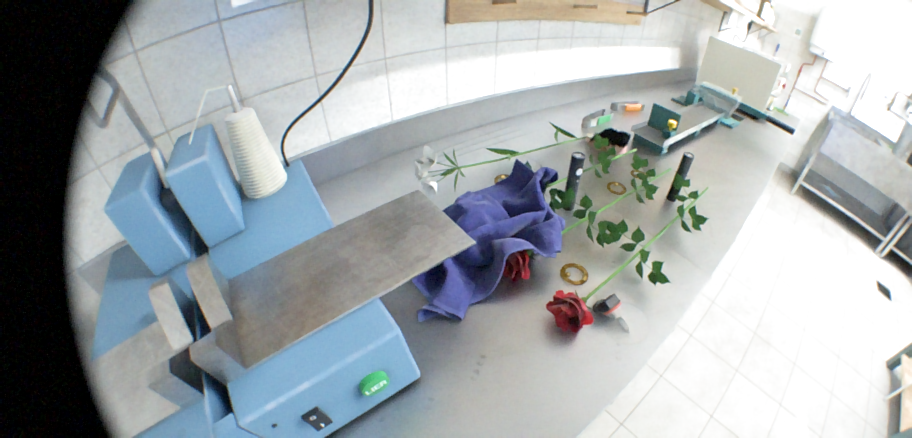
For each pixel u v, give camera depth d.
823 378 1.254
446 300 0.426
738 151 0.963
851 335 1.457
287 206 0.380
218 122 0.406
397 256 0.332
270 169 0.381
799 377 1.270
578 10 0.828
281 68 0.444
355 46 0.521
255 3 0.343
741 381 1.271
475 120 0.841
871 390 1.166
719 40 1.261
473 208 0.496
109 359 0.169
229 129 0.316
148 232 0.231
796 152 2.871
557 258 0.528
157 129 0.323
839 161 2.131
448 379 0.366
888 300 1.694
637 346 0.419
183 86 0.327
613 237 0.545
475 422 0.331
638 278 0.511
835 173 2.601
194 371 0.190
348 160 0.647
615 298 0.437
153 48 0.257
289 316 0.261
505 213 0.543
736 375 1.295
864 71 1.938
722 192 0.742
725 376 1.292
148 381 0.141
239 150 0.336
